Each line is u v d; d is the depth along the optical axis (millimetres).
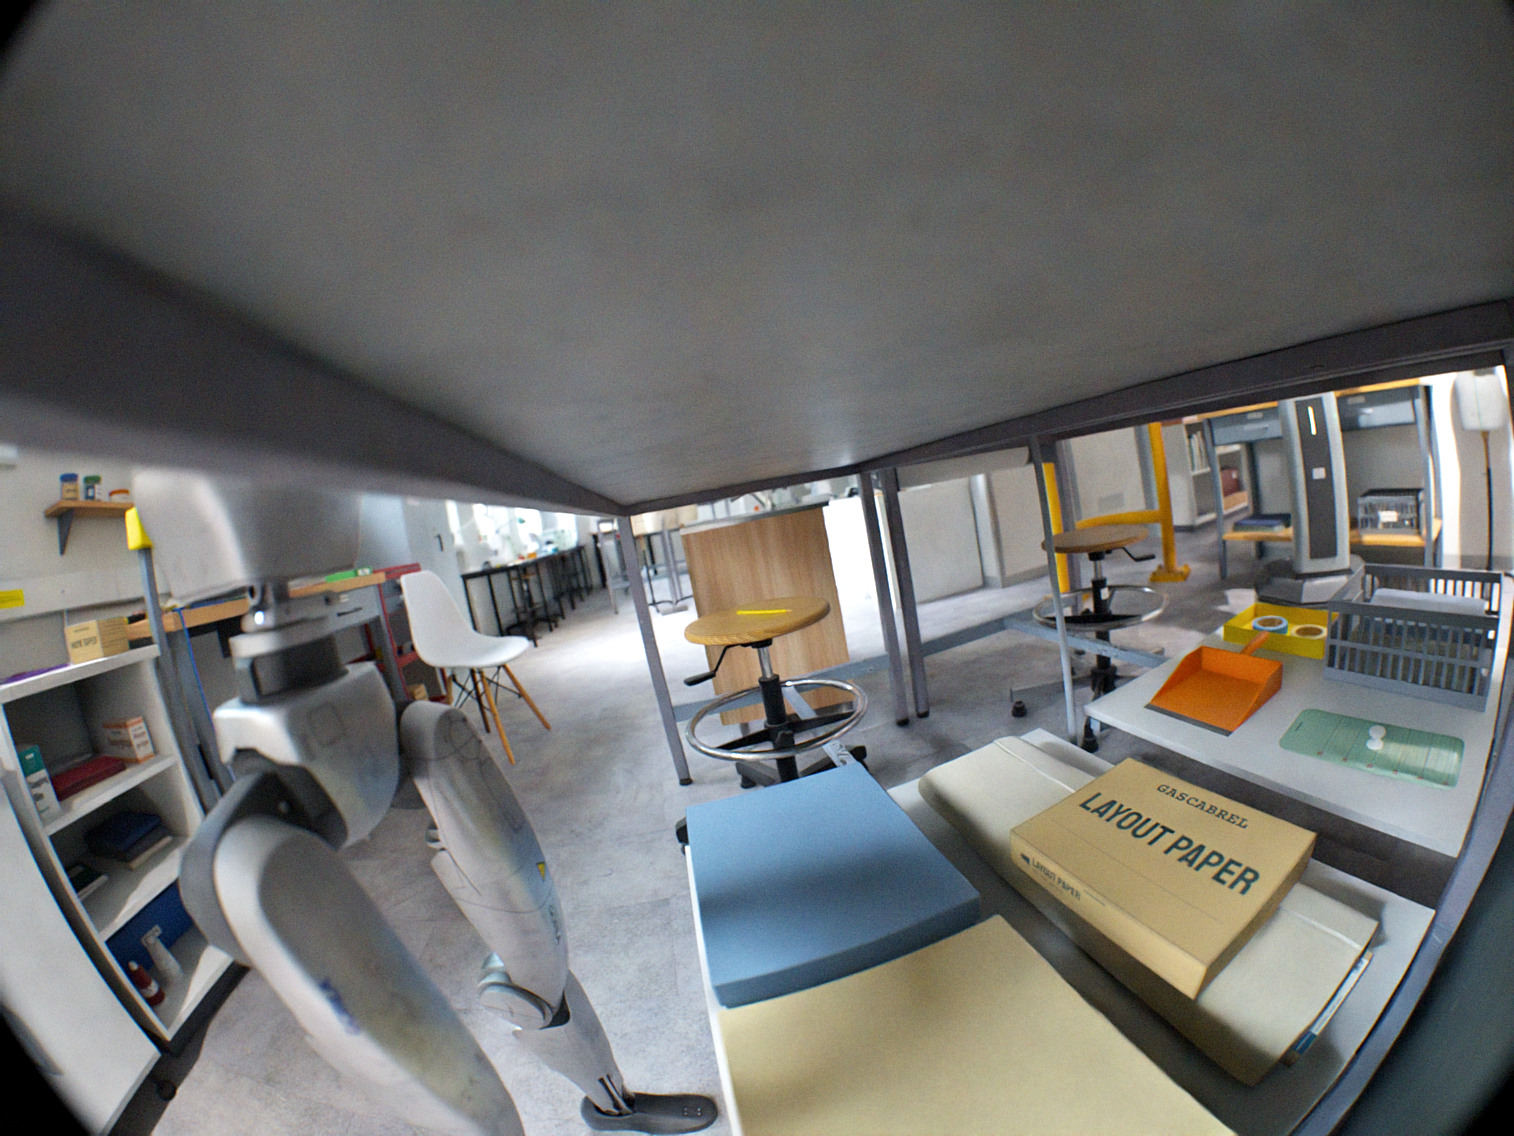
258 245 59
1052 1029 231
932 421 715
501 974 379
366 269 86
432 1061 153
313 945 139
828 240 136
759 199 109
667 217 109
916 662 1711
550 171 80
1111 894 359
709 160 90
